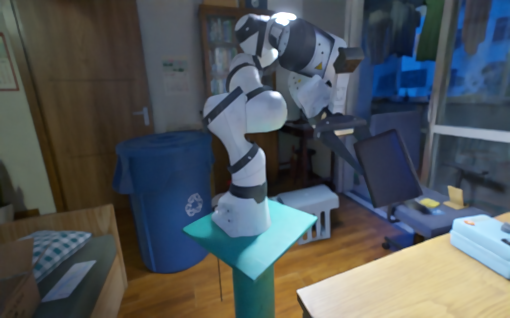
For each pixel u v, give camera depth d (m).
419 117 1.600
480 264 0.548
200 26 2.558
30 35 2.073
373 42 3.622
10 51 2.267
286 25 0.498
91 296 1.022
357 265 1.635
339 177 2.763
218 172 2.804
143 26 2.526
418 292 0.478
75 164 2.373
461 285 0.492
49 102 2.204
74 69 2.225
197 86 2.848
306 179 2.636
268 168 3.039
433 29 2.878
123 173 1.424
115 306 1.298
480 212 1.282
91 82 2.292
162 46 2.628
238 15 2.536
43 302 0.927
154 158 1.404
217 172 2.799
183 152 1.473
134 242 2.014
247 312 0.745
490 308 0.443
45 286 1.005
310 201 1.825
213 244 0.656
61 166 2.333
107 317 1.180
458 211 1.299
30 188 2.525
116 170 1.513
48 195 2.593
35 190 2.543
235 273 0.739
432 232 1.167
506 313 0.433
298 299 0.488
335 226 2.116
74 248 1.143
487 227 0.561
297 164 3.009
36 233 1.200
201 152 1.598
